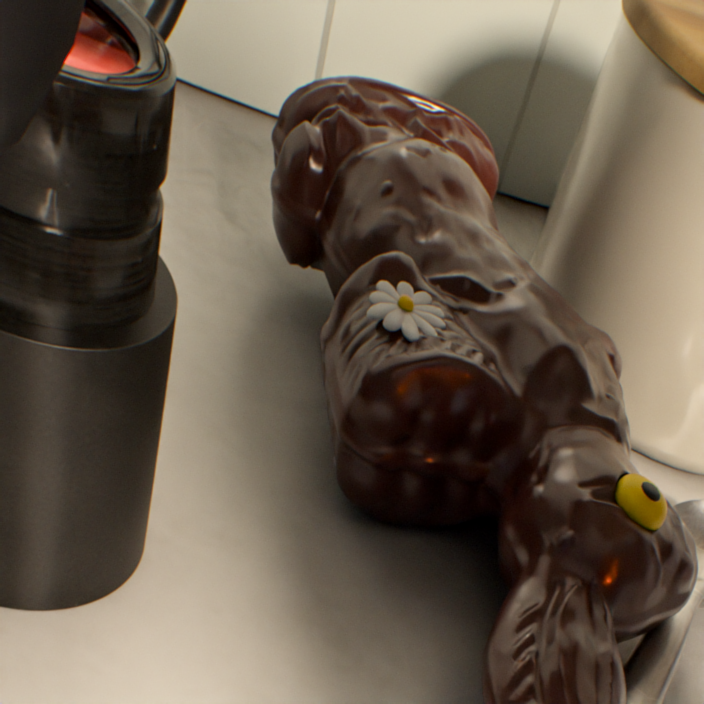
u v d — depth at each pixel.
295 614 0.161
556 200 0.257
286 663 0.153
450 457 0.176
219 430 0.185
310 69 0.289
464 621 0.179
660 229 0.225
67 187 0.108
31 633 0.137
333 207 0.210
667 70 0.217
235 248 0.234
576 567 0.160
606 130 0.234
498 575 0.193
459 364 0.167
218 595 0.156
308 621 0.161
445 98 0.309
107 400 0.123
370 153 0.211
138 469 0.136
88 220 0.112
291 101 0.226
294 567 0.169
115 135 0.108
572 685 0.145
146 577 0.152
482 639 0.177
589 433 0.176
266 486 0.180
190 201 0.240
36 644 0.136
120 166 0.110
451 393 0.168
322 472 0.191
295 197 0.211
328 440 0.199
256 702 0.145
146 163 0.113
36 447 0.122
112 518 0.137
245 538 0.168
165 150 0.117
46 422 0.121
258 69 0.284
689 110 0.215
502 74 0.311
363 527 0.185
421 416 0.169
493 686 0.143
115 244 0.115
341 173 0.212
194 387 0.191
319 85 0.225
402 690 0.160
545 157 0.335
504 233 0.317
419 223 0.198
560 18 0.308
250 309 0.219
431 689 0.163
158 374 0.130
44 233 0.110
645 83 0.222
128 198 0.113
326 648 0.159
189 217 0.234
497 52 0.306
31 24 0.074
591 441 0.174
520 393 0.177
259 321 0.218
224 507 0.171
